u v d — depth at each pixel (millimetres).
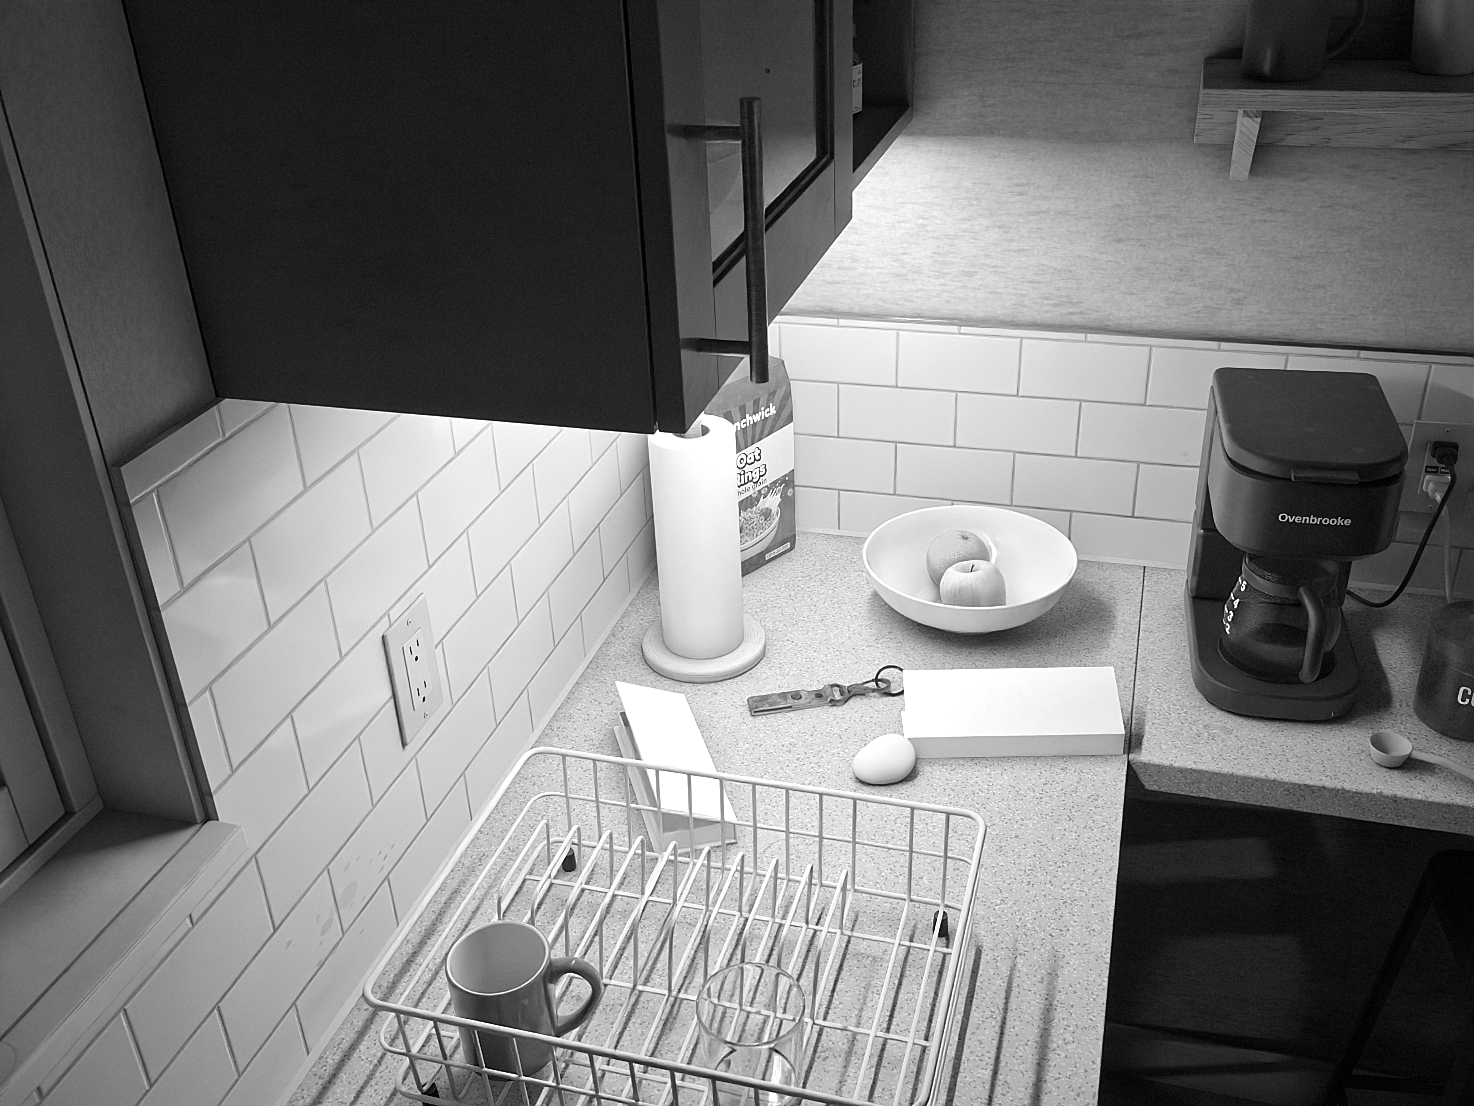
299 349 908
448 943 1248
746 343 856
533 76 776
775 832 1361
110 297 842
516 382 875
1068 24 1512
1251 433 1402
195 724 950
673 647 1610
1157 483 1726
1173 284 1613
